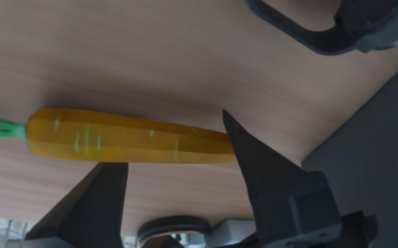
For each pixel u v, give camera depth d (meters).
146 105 0.167
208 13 0.129
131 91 0.157
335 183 0.205
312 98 0.184
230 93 0.170
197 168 0.226
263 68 0.159
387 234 0.156
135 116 0.173
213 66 0.153
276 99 0.180
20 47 0.123
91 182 0.144
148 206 0.264
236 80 0.163
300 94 0.179
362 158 0.189
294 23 0.124
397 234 0.150
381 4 0.094
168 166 0.218
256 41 0.144
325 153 0.220
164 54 0.143
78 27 0.123
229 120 0.151
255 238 0.121
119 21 0.124
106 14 0.121
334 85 0.177
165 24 0.130
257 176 0.102
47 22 0.117
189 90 0.164
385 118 0.178
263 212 0.097
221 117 0.185
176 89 0.162
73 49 0.131
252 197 0.095
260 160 0.110
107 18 0.122
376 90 0.187
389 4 0.089
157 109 0.171
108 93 0.156
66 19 0.118
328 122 0.207
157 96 0.163
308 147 0.229
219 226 0.319
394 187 0.161
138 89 0.157
